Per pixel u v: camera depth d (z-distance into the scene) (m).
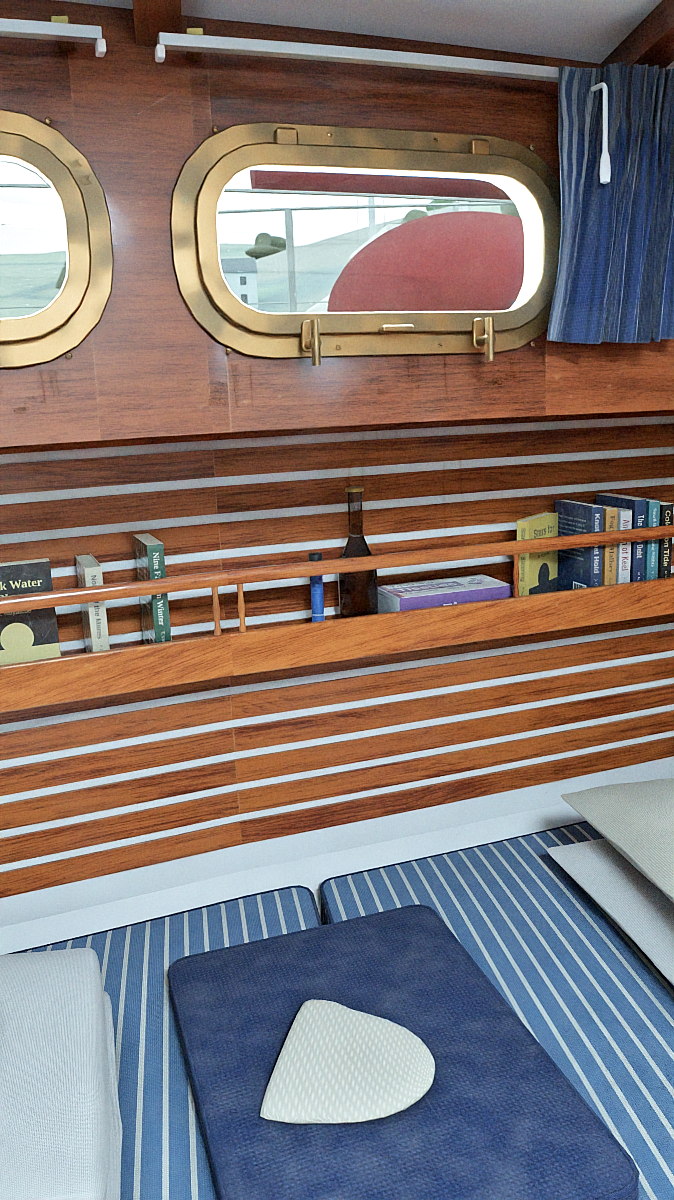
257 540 1.566
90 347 0.900
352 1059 1.094
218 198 0.899
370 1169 0.961
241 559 1.563
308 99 0.928
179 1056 1.213
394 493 1.631
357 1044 1.117
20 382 0.881
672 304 1.063
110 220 0.878
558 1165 0.955
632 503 1.643
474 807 1.838
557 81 0.953
